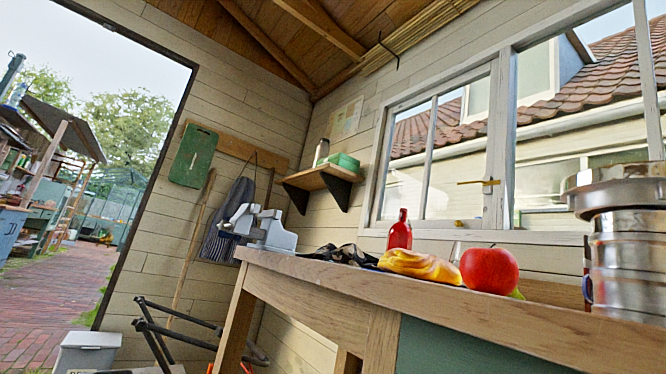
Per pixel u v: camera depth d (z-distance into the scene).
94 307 2.911
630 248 0.263
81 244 8.732
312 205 1.985
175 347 1.767
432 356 0.350
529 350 0.251
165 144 1.861
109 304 1.615
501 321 0.275
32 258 4.791
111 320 1.612
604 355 0.213
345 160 1.526
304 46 2.191
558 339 0.237
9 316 2.246
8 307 2.427
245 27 2.210
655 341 0.196
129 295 1.670
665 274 0.243
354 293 0.455
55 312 2.539
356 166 1.564
